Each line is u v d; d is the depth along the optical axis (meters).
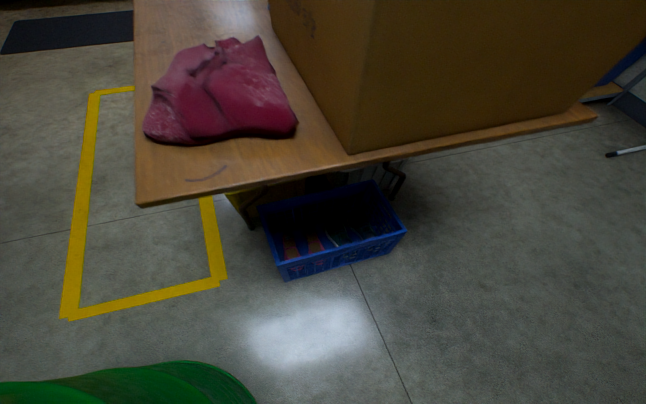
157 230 1.184
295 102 0.512
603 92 1.611
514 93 0.412
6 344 0.940
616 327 1.003
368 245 0.951
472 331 0.987
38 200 1.256
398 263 1.122
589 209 1.281
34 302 1.016
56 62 1.851
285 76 0.556
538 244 1.179
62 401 0.374
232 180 0.411
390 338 0.970
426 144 0.458
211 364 0.919
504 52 0.333
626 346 0.969
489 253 1.152
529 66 0.368
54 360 0.917
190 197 0.405
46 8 2.267
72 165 1.371
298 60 0.530
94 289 1.045
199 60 0.508
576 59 0.382
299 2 0.418
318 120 0.486
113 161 1.390
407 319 1.006
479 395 0.885
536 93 0.428
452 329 0.990
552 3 0.291
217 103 0.425
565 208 1.281
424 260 1.131
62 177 1.330
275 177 0.417
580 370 0.927
